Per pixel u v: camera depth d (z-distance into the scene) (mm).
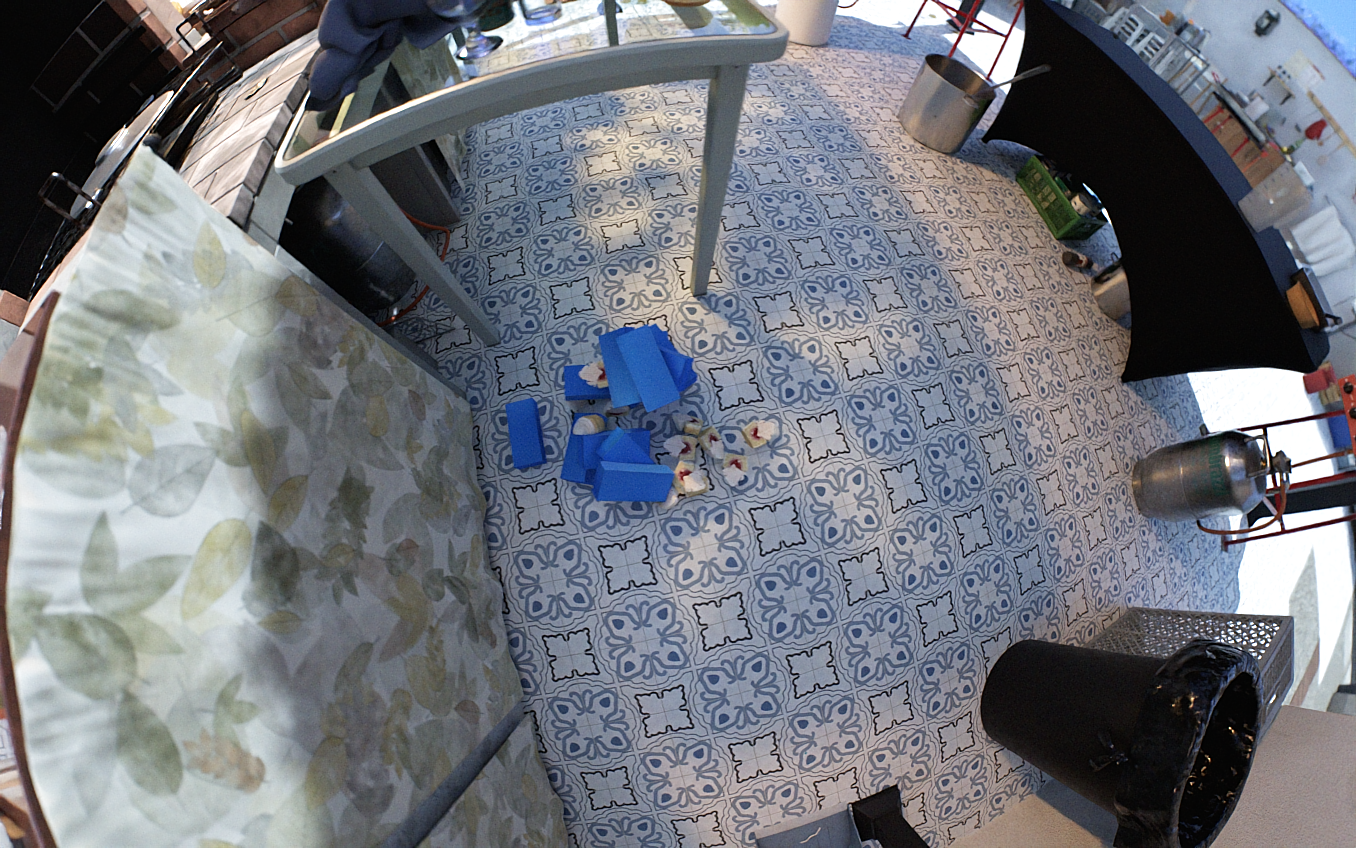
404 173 994
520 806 630
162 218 205
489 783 567
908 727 843
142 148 166
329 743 304
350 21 327
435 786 438
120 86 299
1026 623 891
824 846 759
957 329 1128
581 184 1291
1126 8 1654
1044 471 1003
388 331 899
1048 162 1142
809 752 844
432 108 379
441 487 769
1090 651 631
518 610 955
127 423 178
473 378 1113
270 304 377
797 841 769
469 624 740
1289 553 778
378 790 334
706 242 907
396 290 1147
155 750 127
